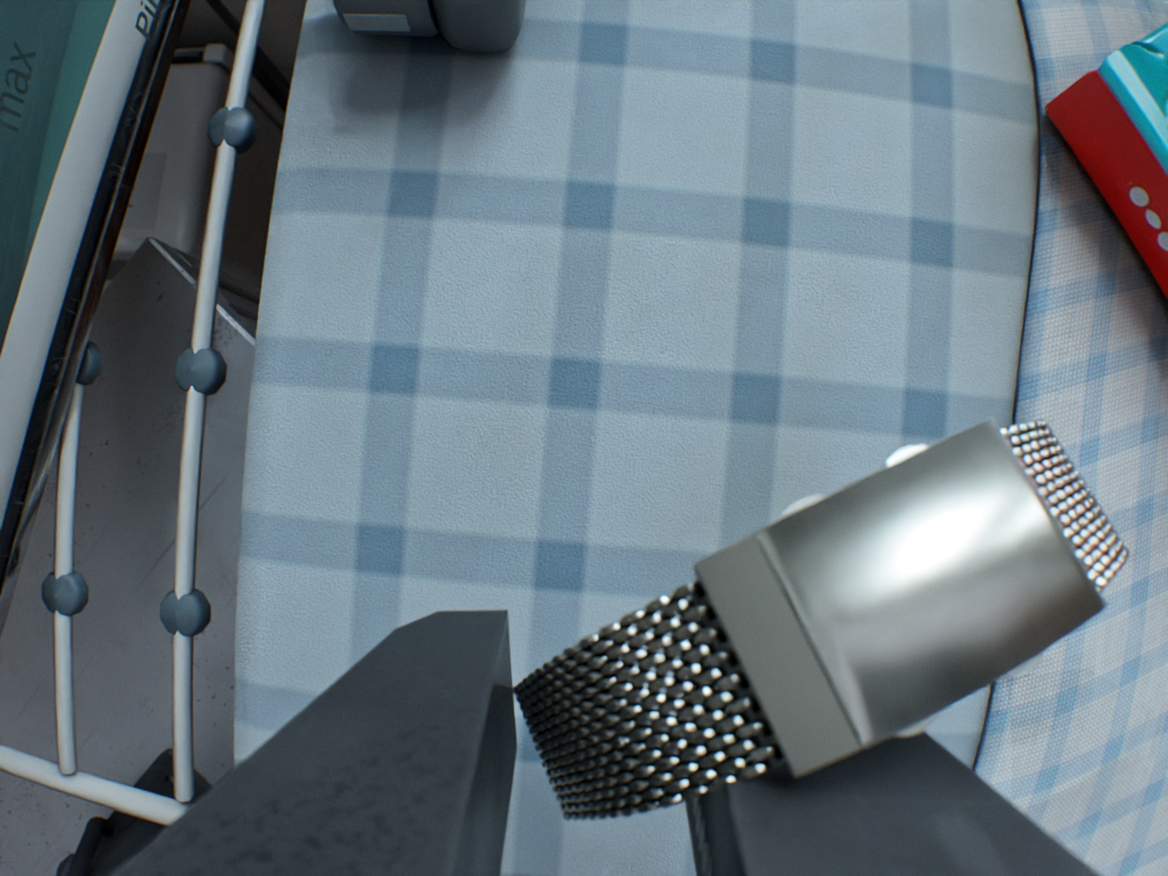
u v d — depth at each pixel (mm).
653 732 69
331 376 156
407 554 155
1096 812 153
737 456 156
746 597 64
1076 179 156
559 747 84
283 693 155
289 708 155
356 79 157
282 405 156
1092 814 153
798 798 61
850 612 61
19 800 244
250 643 156
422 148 157
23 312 147
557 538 156
